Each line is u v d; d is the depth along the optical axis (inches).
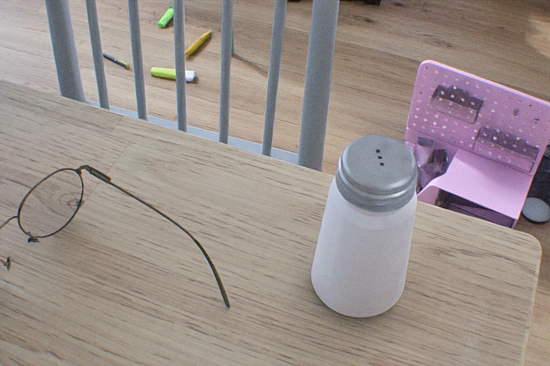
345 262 12.92
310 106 29.73
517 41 71.14
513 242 15.81
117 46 69.62
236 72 66.45
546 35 72.20
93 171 15.49
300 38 70.62
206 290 14.85
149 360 13.61
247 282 15.01
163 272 15.17
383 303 13.88
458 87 48.39
